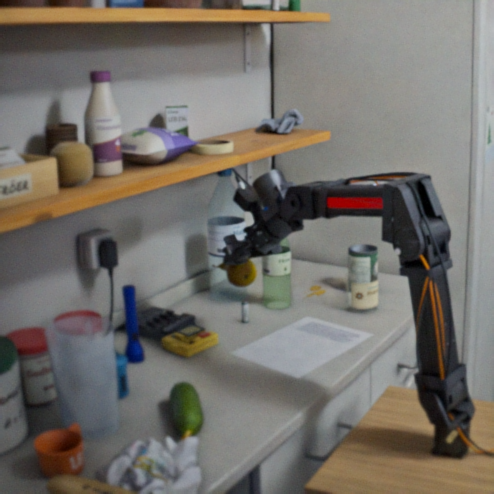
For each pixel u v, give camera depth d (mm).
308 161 2021
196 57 1742
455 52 1797
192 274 1783
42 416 1147
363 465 1145
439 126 1842
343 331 1559
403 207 1145
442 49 1811
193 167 1418
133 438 1102
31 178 1113
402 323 1607
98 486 902
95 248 1415
